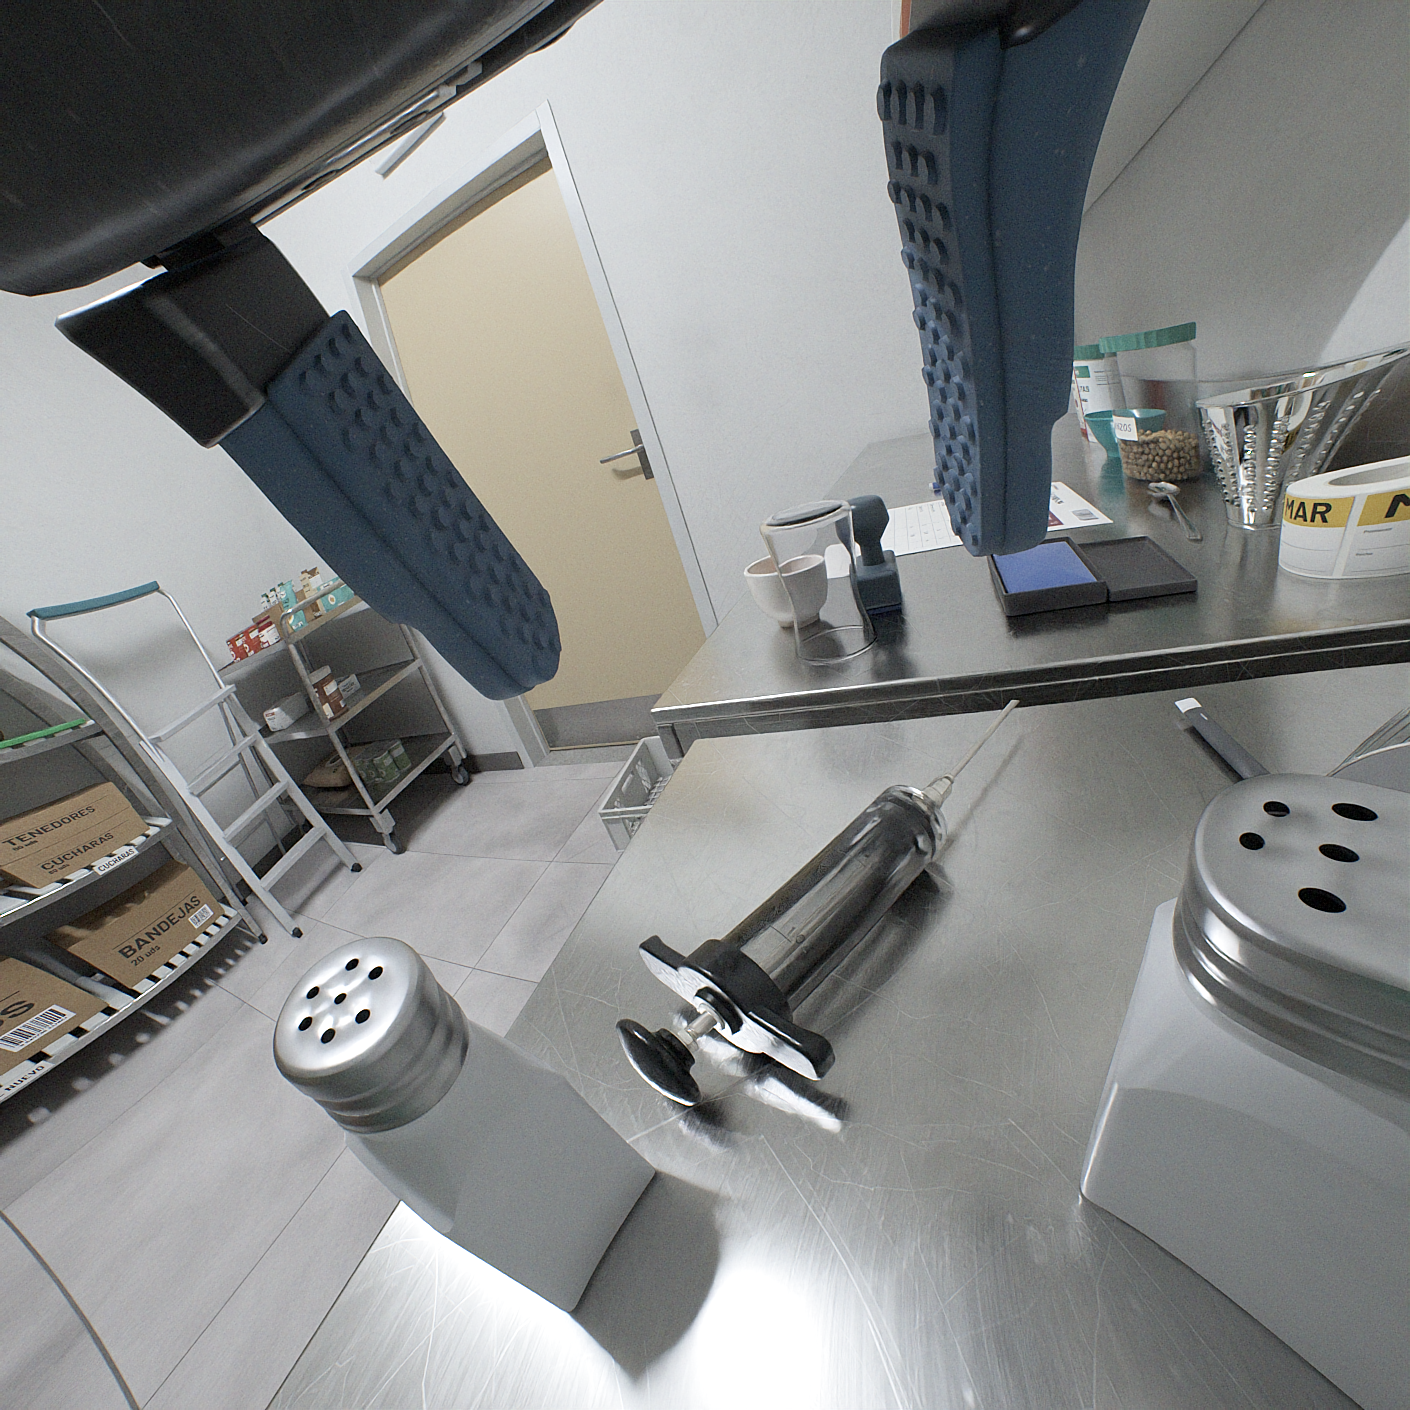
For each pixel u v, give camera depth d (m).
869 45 1.021
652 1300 0.105
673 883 0.255
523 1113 0.104
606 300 1.516
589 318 1.666
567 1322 0.105
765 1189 0.127
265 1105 1.151
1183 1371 0.083
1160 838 0.184
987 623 0.382
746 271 1.380
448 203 1.478
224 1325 0.818
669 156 1.247
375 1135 0.085
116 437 1.844
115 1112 1.278
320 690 2.002
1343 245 0.418
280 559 2.493
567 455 1.923
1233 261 0.521
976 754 0.268
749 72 1.099
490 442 1.981
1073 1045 0.134
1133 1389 0.083
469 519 0.077
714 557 1.825
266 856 2.337
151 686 1.901
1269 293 0.479
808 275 1.341
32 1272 1.024
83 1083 1.415
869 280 1.301
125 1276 0.942
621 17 1.124
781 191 1.232
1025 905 0.186
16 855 1.313
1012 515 0.069
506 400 1.884
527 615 0.087
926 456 1.065
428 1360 0.108
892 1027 0.164
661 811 0.306
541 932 1.593
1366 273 0.402
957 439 0.067
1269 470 0.349
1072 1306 0.089
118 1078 1.383
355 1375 0.111
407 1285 0.119
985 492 0.067
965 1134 0.124
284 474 0.052
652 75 1.155
